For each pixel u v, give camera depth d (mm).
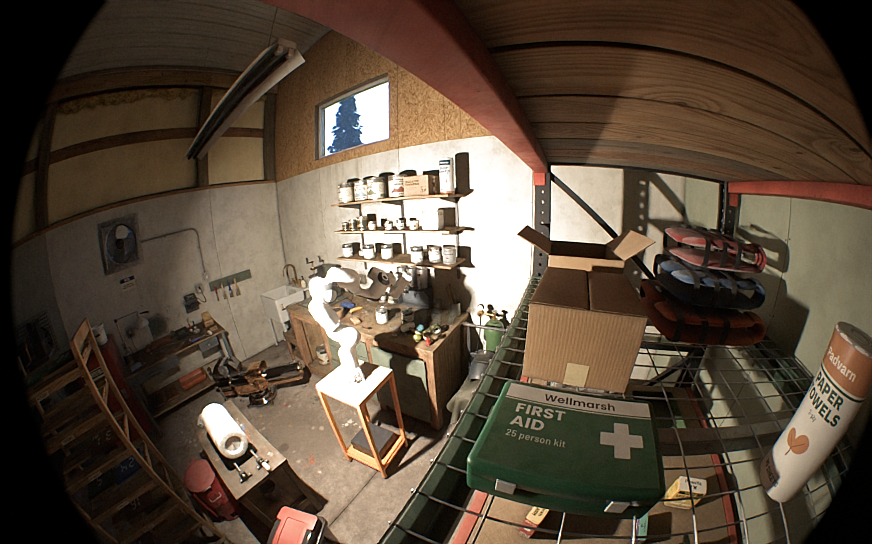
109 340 954
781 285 422
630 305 439
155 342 1587
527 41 193
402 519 248
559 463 253
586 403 347
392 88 2052
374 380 1512
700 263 516
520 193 1899
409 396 2025
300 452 1673
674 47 125
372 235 2618
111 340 1003
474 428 420
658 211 1477
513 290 2147
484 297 2279
